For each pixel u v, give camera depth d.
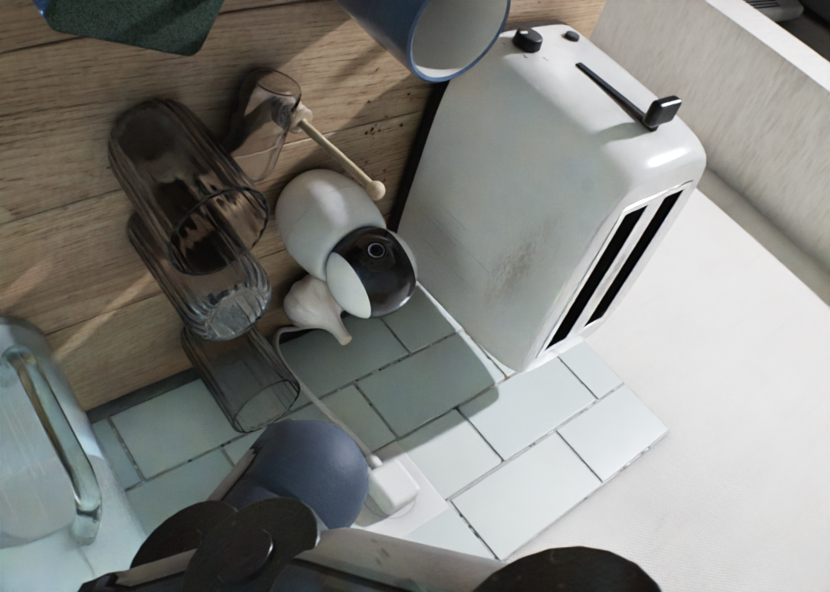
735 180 1.222
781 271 1.106
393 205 0.723
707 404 0.872
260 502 0.066
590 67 0.608
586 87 0.583
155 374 0.664
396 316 0.824
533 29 0.625
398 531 0.653
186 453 0.649
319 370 0.748
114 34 0.368
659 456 0.800
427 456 0.715
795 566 0.745
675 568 0.709
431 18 0.497
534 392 0.803
